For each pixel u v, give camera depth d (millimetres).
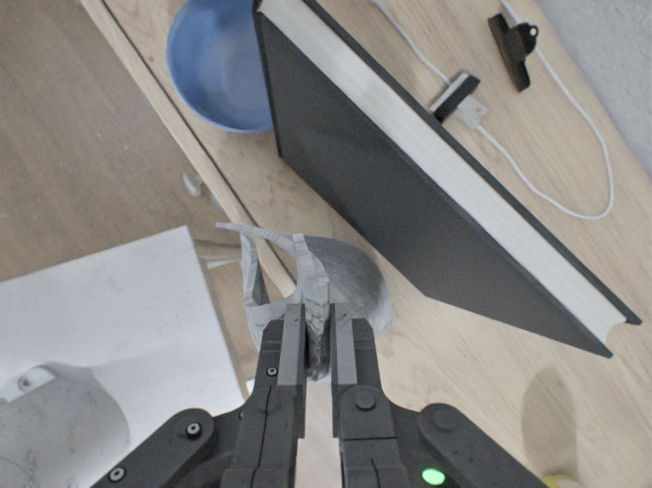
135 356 509
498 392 489
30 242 1256
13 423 410
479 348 489
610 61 479
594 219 504
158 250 514
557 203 496
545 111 501
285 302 163
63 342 503
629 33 442
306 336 143
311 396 1315
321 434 1315
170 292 514
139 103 1290
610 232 505
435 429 102
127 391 508
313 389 1316
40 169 1262
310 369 149
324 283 135
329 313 146
